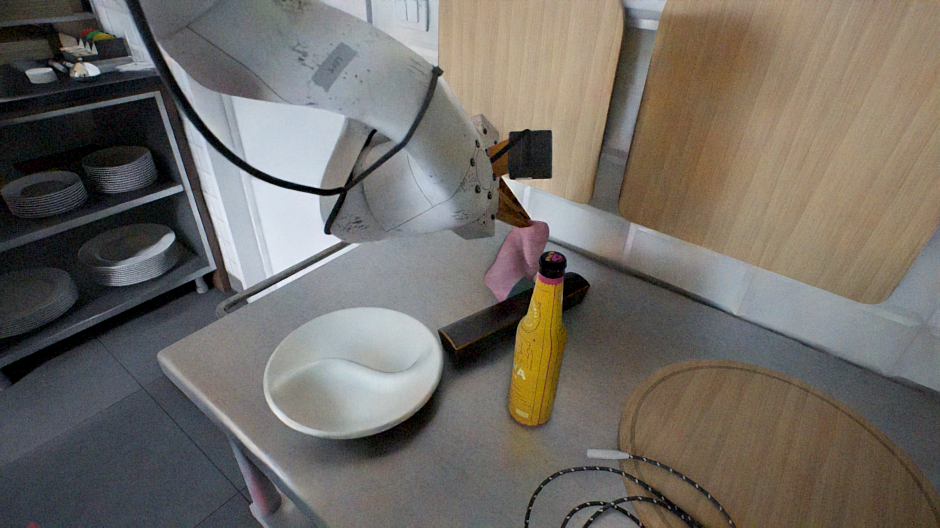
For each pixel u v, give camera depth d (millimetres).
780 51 568
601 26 678
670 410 596
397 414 562
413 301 772
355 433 536
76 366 1777
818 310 706
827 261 634
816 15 535
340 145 389
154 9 240
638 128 709
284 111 1519
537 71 768
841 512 498
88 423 1584
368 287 797
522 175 476
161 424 1592
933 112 511
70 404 1642
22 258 2032
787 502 505
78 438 1539
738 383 636
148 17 245
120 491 1405
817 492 515
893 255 587
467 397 621
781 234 654
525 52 767
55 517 1339
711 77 624
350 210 370
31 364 1777
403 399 595
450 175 321
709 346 713
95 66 1525
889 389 658
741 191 661
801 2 538
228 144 1746
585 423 595
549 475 537
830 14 527
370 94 280
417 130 296
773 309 745
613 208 838
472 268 851
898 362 671
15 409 1618
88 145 2111
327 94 274
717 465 537
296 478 523
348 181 362
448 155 316
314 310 746
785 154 610
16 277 1817
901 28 498
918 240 565
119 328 1945
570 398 625
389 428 548
